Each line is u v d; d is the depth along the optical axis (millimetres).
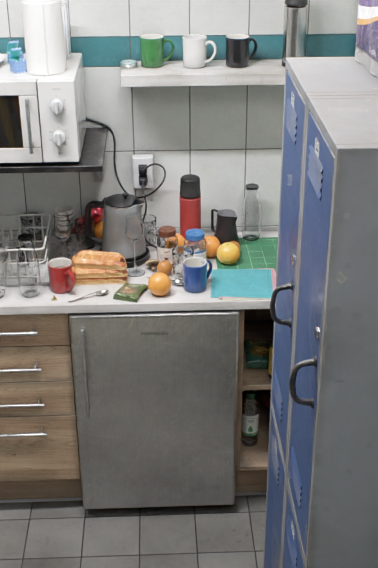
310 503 1739
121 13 3018
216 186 3315
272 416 2304
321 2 3030
